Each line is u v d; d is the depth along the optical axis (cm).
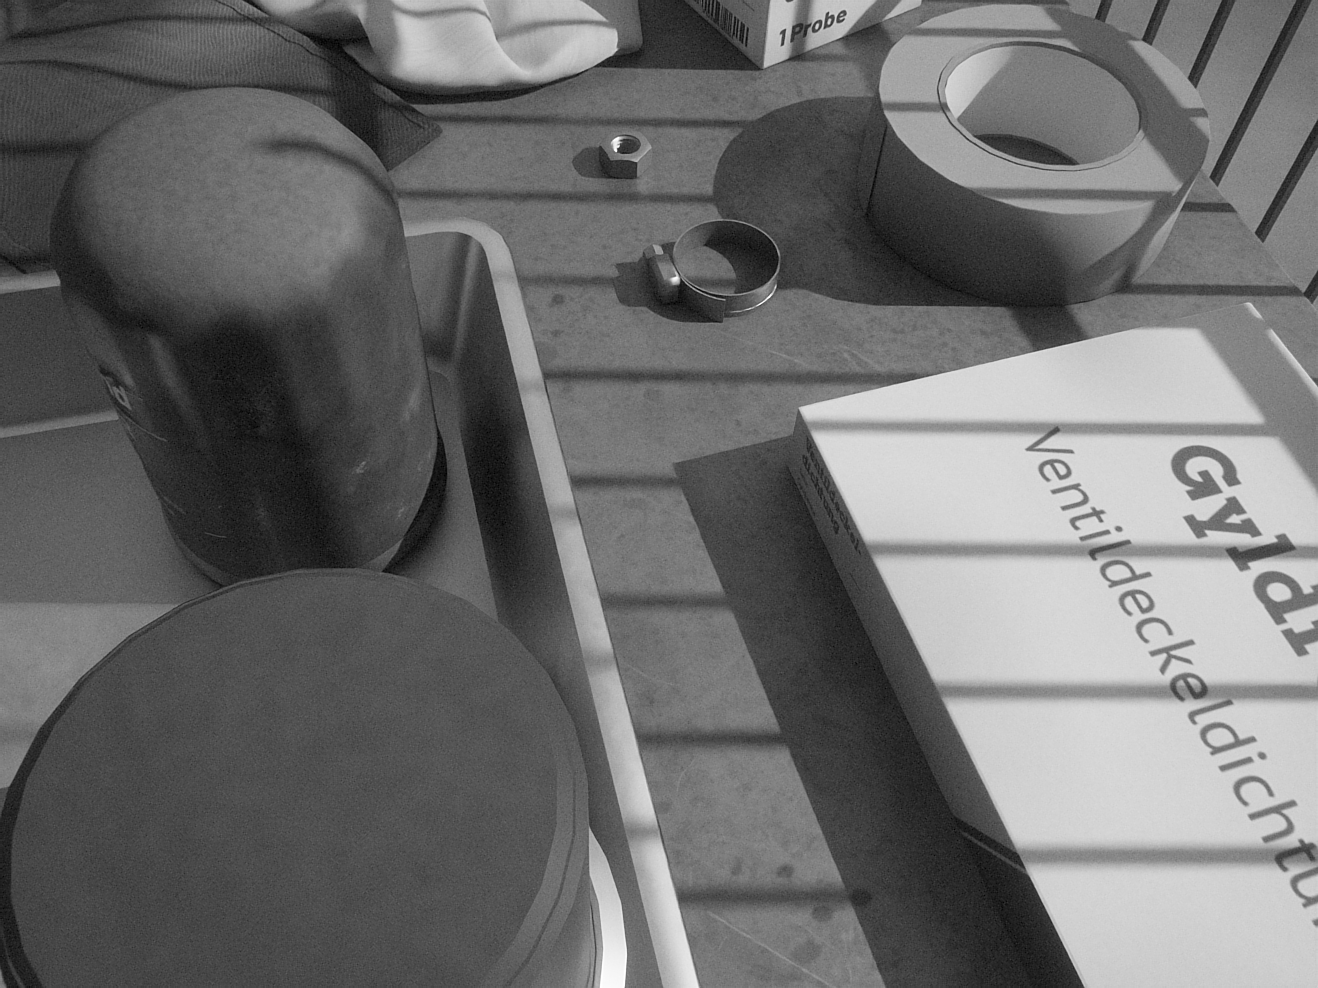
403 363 36.4
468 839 12.2
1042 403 43.0
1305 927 33.1
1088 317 49.8
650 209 52.5
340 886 11.9
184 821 12.2
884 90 50.0
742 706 39.7
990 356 48.5
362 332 33.9
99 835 12.1
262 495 36.2
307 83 54.4
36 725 38.4
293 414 33.9
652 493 44.3
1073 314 49.9
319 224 31.7
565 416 46.1
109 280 30.9
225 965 11.4
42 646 39.9
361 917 11.7
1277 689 37.1
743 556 42.9
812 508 43.5
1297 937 32.9
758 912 36.0
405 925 11.7
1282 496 41.1
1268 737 36.2
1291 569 39.5
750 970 35.1
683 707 39.6
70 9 58.3
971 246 48.5
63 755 12.5
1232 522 40.5
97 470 43.8
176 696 12.9
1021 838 34.2
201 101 33.5
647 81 57.4
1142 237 48.4
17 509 42.8
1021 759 35.5
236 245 30.8
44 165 50.2
